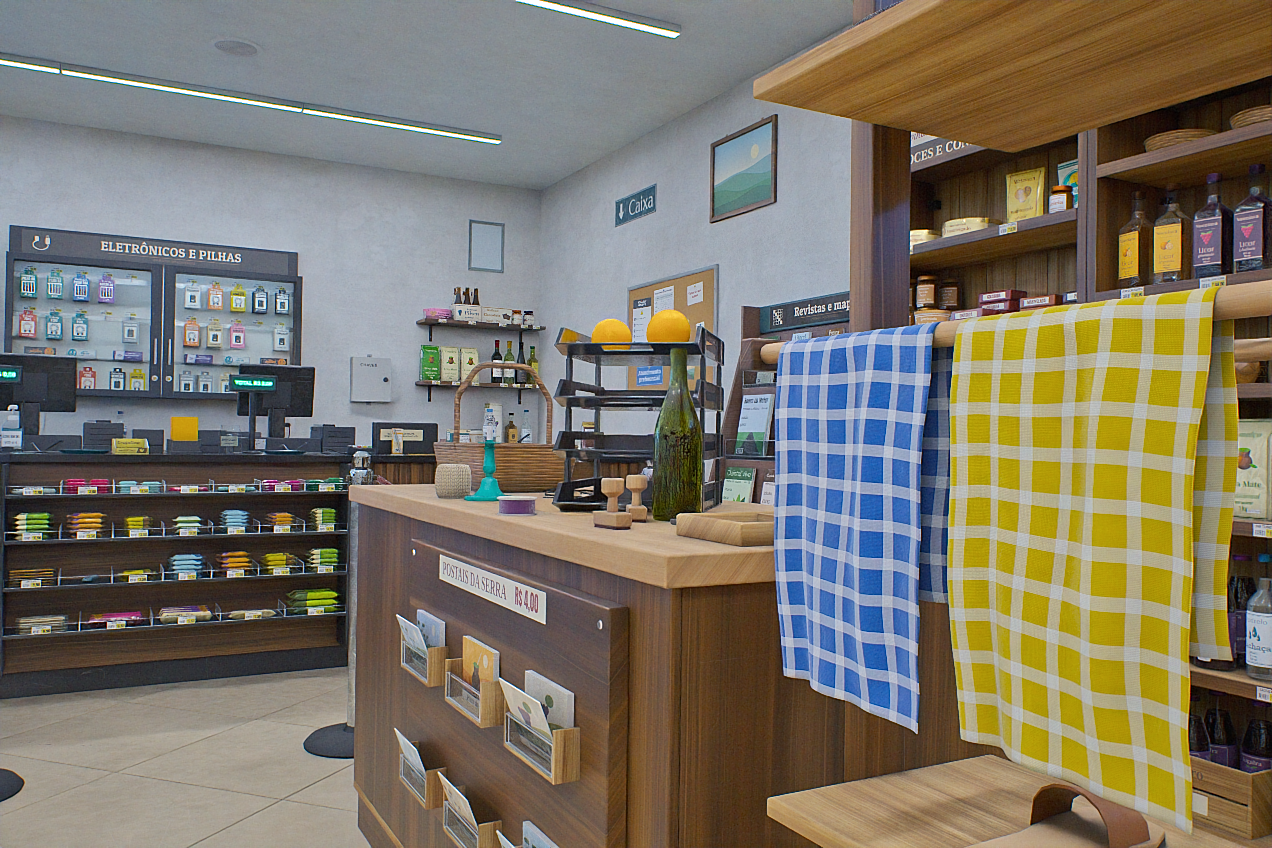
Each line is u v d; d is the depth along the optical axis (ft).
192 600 13.214
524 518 5.352
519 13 13.373
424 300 21.676
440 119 17.924
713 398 6.706
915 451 2.857
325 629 14.026
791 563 3.393
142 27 14.013
